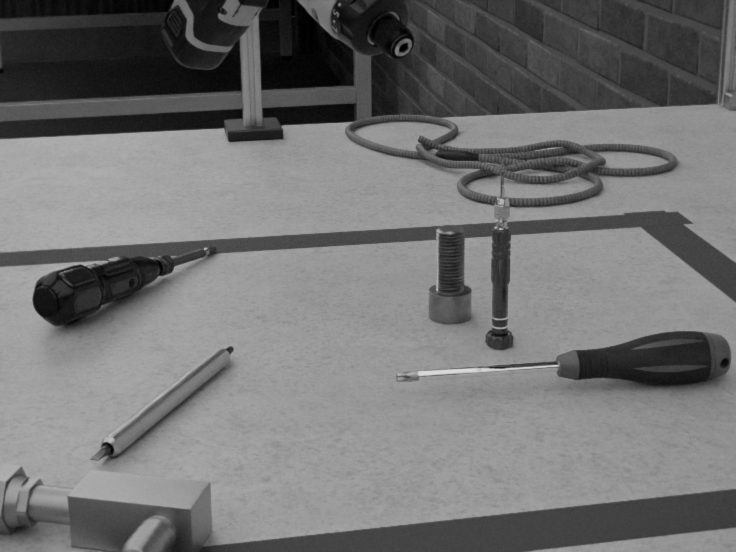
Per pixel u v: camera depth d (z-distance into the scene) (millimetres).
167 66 6017
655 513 707
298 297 1025
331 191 1304
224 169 1388
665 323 965
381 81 4670
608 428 804
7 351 930
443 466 761
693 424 808
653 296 1018
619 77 2351
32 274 1083
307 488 738
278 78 5723
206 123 4927
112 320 983
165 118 5014
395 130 1545
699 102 2016
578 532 690
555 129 1540
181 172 1379
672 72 2115
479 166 1339
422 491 733
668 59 2123
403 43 817
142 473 757
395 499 725
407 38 818
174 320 982
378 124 1575
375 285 1048
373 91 4831
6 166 1410
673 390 855
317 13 843
